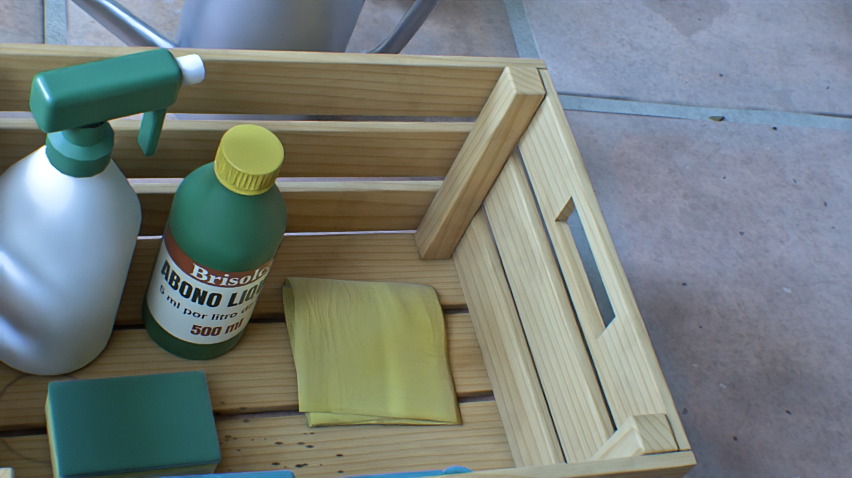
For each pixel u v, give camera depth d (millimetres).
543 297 912
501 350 972
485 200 991
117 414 858
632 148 1204
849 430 1093
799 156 1265
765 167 1242
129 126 870
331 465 920
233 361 943
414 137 948
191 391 883
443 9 1234
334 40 984
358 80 881
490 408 985
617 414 828
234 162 796
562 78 1228
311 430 931
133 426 857
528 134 927
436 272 1042
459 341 1011
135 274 959
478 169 956
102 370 909
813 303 1162
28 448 862
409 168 979
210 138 895
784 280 1167
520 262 942
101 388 865
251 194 812
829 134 1297
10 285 816
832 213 1234
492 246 996
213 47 985
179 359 931
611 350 833
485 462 958
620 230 1142
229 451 903
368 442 939
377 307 989
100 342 891
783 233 1200
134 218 817
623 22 1299
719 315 1121
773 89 1310
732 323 1120
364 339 974
